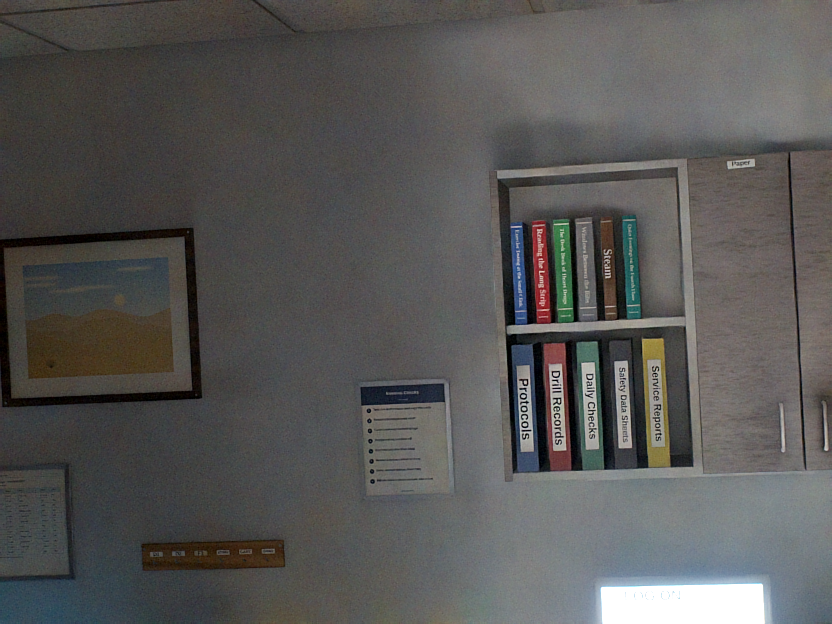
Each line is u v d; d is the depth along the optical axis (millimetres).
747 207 3385
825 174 3358
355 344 3863
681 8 3730
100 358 3964
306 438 3884
